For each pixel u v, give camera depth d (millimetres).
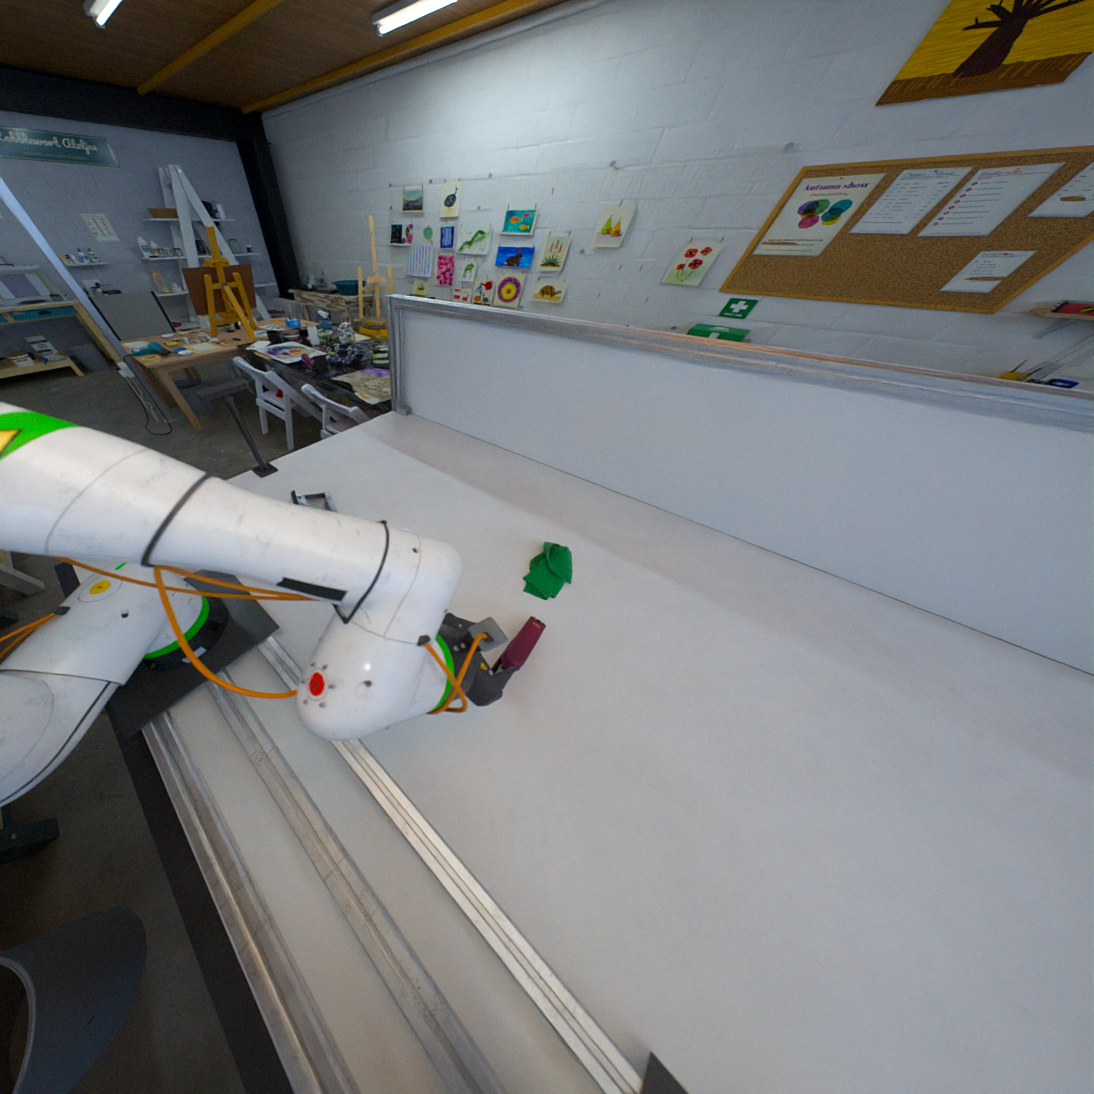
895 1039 323
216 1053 669
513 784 471
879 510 636
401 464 1107
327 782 473
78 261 3553
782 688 568
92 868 863
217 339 2672
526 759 493
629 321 2688
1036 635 600
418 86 2690
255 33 2247
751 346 605
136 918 793
